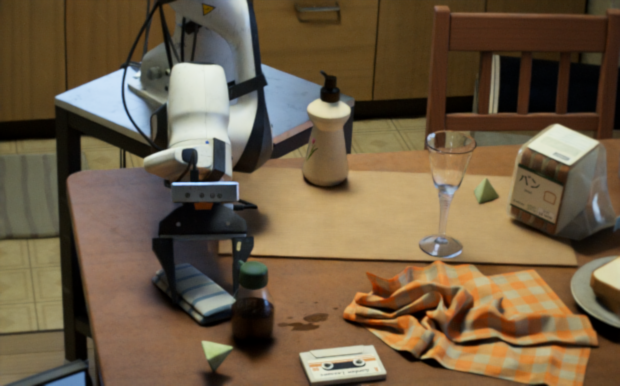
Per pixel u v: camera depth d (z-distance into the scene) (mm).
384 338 2010
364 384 1916
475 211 2330
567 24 2875
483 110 2922
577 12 4194
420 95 4209
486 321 2029
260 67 2206
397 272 2166
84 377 2076
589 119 2952
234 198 2028
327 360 1941
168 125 2144
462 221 2300
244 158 2201
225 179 2108
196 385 1896
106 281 2107
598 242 2270
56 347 3189
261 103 2209
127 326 2008
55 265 3489
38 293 3377
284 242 2219
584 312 2090
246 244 2077
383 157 2492
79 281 2899
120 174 2396
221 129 2105
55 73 3933
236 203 2318
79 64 3936
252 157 2202
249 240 2079
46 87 3946
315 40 4057
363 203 2337
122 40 3932
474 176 2436
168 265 2056
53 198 3762
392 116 4301
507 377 1939
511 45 2876
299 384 1909
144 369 1922
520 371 1951
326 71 4109
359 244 2224
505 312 2068
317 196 2350
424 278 2138
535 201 2254
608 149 2562
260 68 2206
